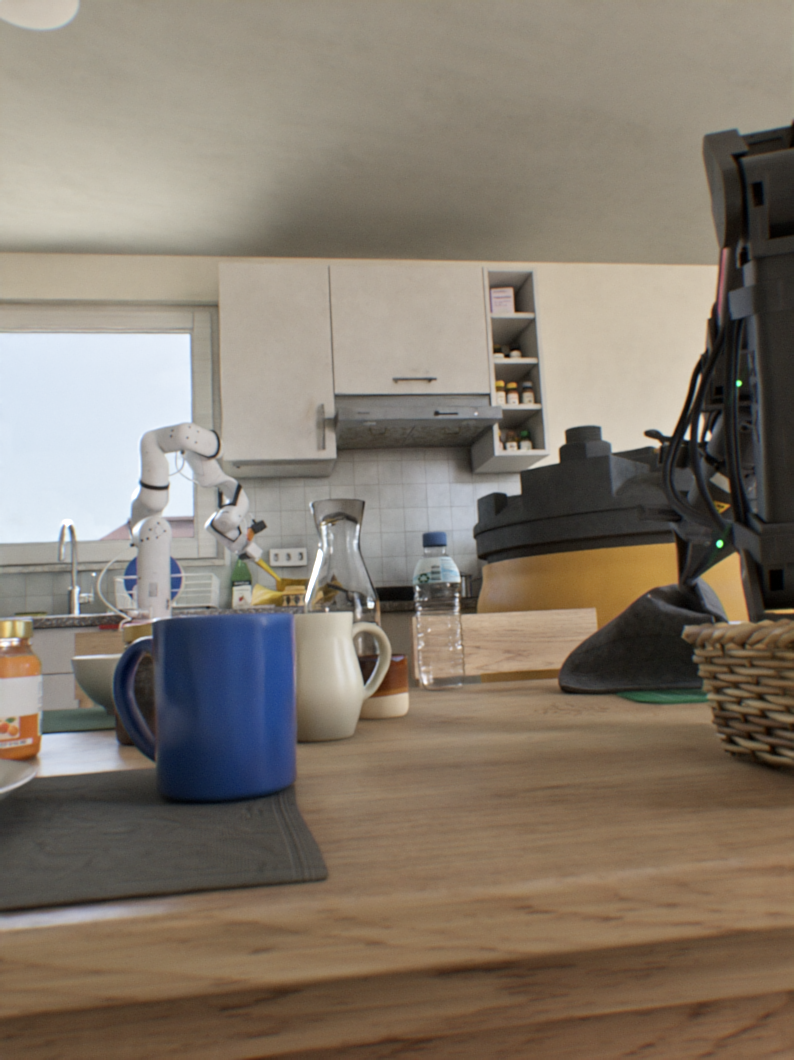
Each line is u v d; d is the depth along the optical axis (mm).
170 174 2760
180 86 2319
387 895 272
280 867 301
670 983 310
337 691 637
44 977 253
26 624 634
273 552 3208
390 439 3212
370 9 2064
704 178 2955
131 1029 282
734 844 309
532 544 1906
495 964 302
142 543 2360
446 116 2517
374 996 294
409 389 3054
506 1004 301
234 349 2977
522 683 1103
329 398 3005
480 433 3180
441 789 436
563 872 286
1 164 2654
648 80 2393
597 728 638
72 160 2652
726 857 294
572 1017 333
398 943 269
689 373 3628
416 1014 296
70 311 3295
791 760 417
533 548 1936
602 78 2374
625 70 2344
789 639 387
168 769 423
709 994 312
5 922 263
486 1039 327
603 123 2593
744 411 823
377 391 3035
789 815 347
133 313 3331
